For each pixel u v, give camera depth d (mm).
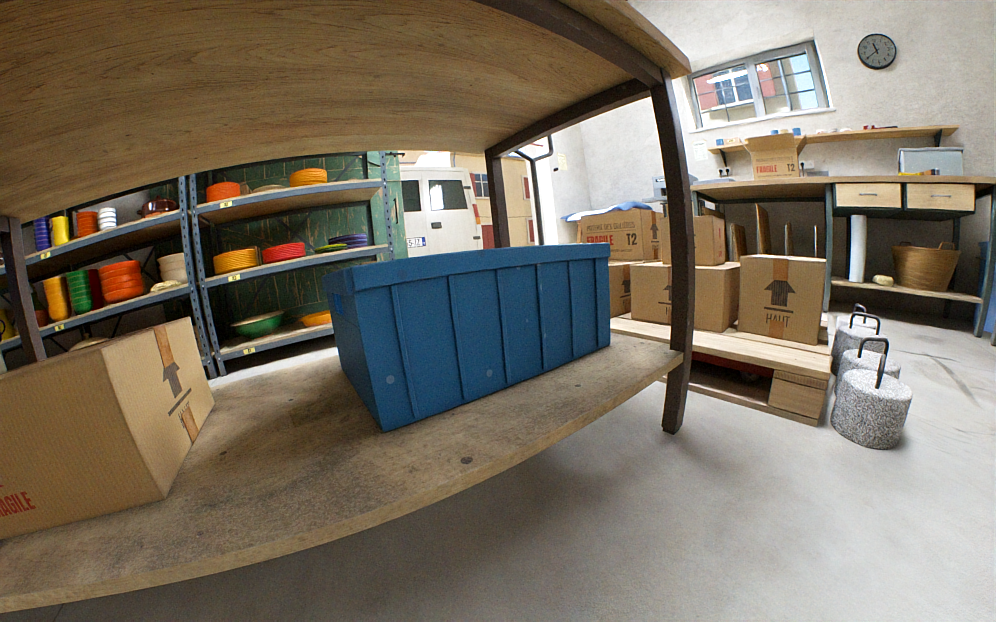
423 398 423
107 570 117
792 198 1669
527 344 514
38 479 120
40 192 226
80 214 767
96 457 174
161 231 1254
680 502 420
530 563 372
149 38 143
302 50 296
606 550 369
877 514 217
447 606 312
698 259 883
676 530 369
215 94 308
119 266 986
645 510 426
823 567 204
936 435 253
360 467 325
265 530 218
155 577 139
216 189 1229
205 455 331
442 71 446
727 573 268
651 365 518
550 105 624
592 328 609
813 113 1289
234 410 487
